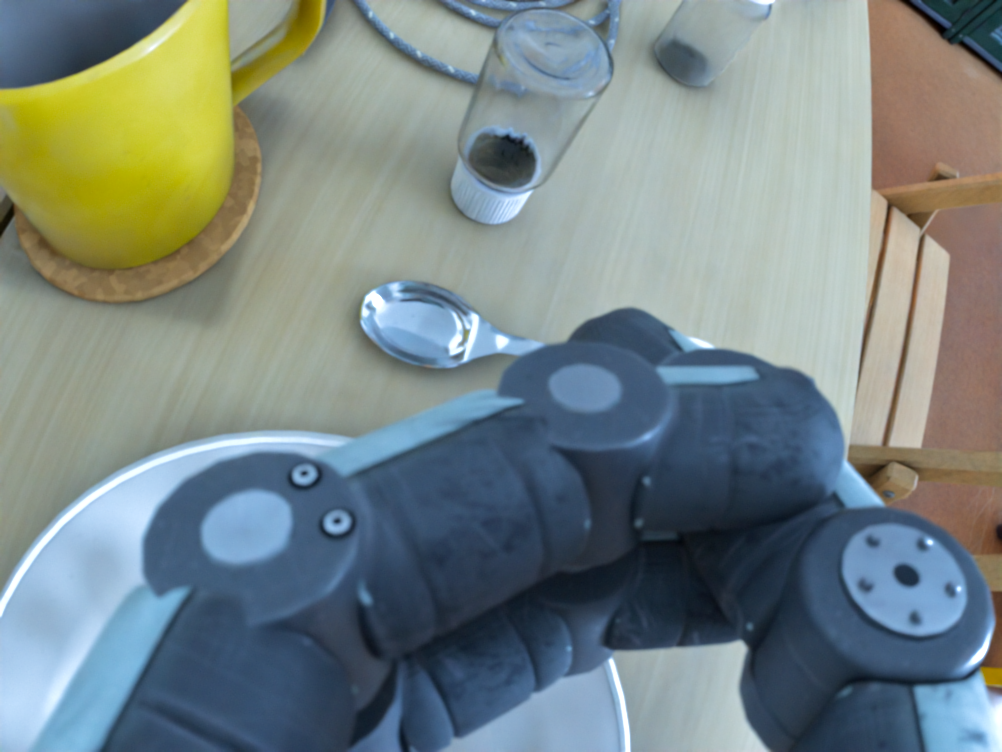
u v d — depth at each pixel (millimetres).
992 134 1656
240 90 197
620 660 211
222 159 188
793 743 74
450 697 83
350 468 69
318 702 53
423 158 242
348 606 60
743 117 294
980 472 485
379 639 64
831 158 304
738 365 107
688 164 275
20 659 147
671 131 278
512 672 87
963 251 1433
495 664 86
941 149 1531
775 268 272
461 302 222
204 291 207
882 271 693
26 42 156
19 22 149
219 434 197
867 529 74
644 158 269
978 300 1401
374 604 62
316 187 227
